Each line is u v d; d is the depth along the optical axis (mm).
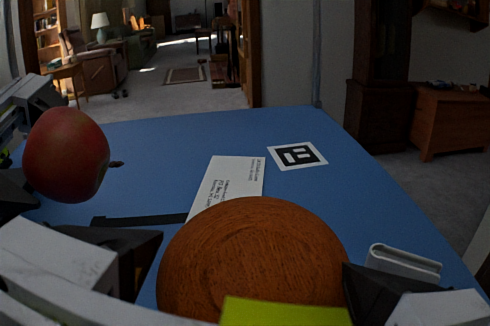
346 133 681
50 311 53
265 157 597
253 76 1946
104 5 5206
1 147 206
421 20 1831
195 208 460
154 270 351
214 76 4134
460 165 1803
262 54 1890
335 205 452
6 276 53
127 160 609
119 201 483
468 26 1853
